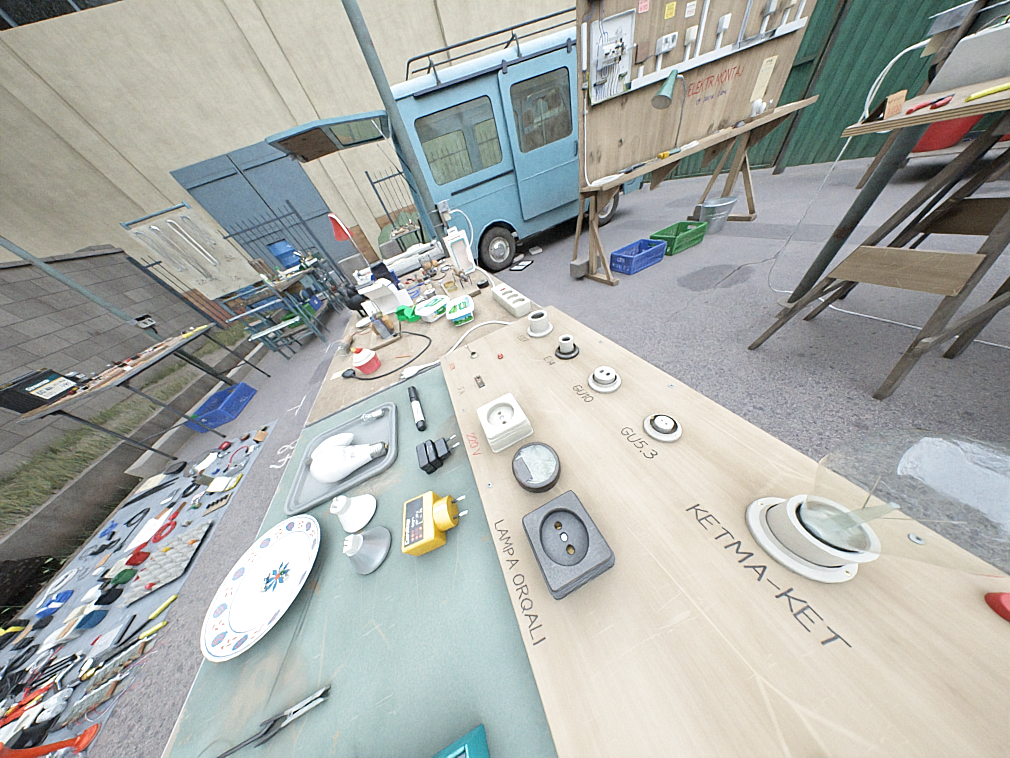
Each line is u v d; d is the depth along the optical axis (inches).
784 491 7.30
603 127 61.48
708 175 142.14
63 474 76.82
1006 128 19.77
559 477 9.55
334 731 7.49
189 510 59.13
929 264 26.21
